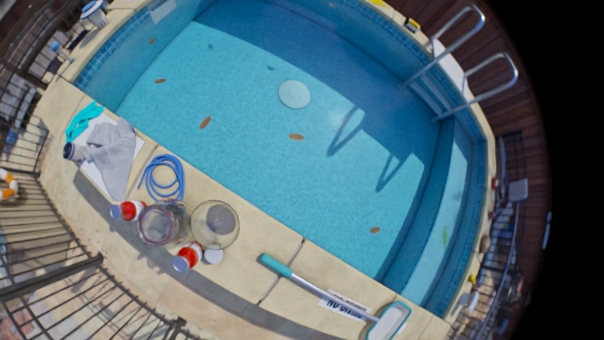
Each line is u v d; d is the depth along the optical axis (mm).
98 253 1467
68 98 619
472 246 616
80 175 1519
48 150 1542
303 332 1425
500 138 744
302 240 603
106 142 567
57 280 801
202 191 589
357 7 786
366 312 528
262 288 570
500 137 742
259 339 1424
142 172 596
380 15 719
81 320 1407
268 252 577
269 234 581
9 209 759
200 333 1427
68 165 1527
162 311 1440
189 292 1456
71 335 548
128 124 583
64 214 1493
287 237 580
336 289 568
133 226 1489
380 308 558
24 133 1570
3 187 761
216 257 526
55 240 1211
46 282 687
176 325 1334
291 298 567
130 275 1461
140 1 662
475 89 878
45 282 678
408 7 859
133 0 680
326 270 573
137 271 1464
